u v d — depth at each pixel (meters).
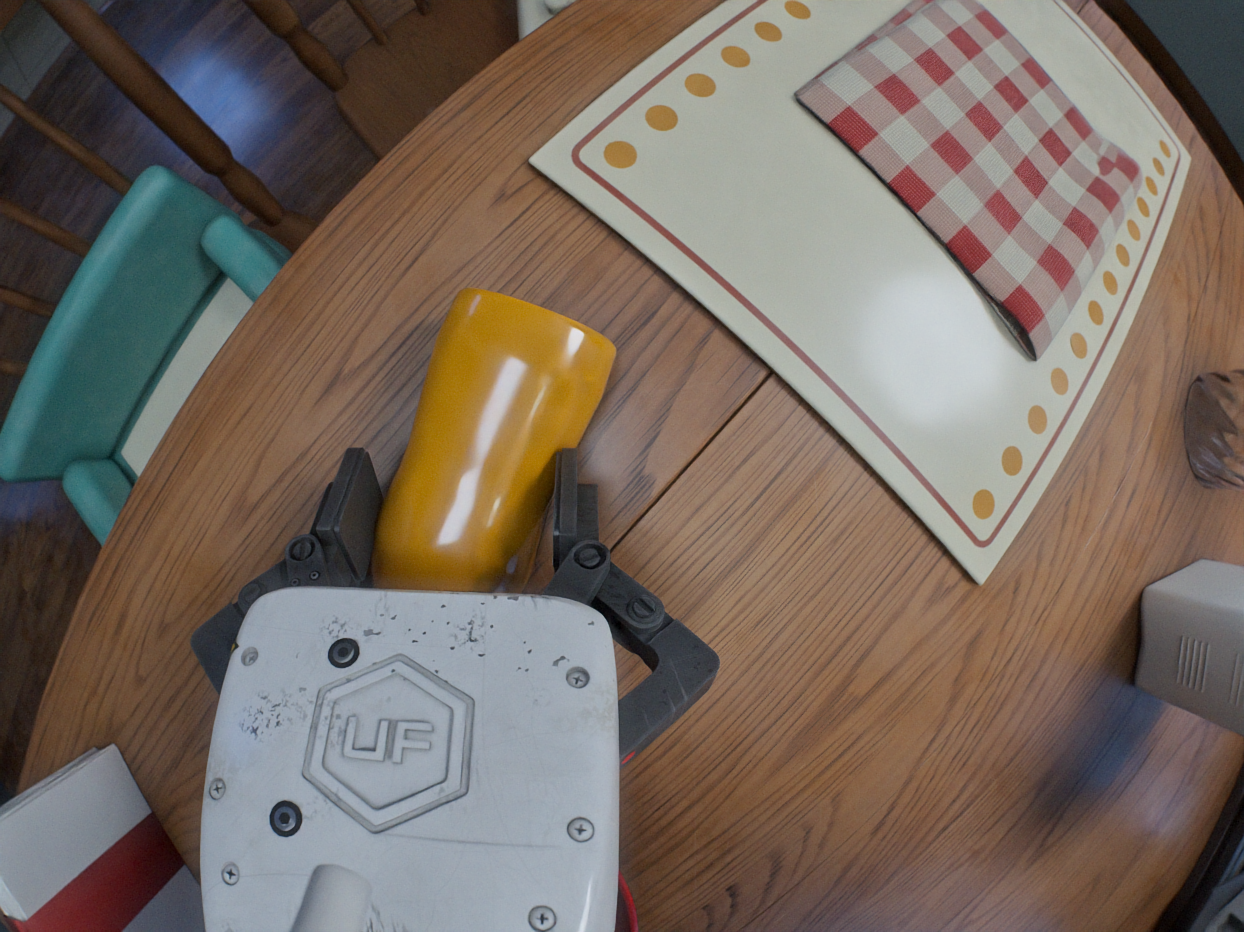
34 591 0.924
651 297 0.234
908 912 0.255
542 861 0.094
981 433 0.239
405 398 0.230
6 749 0.920
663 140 0.227
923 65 0.226
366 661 0.120
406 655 0.122
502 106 0.227
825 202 0.231
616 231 0.228
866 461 0.238
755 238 0.230
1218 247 0.255
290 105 0.929
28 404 0.281
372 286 0.227
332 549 0.166
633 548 0.237
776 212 0.230
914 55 0.226
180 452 0.224
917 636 0.246
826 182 0.231
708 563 0.239
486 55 0.516
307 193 0.943
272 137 0.930
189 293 0.389
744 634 0.241
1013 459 0.241
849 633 0.244
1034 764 0.255
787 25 0.227
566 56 0.227
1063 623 0.252
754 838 0.246
